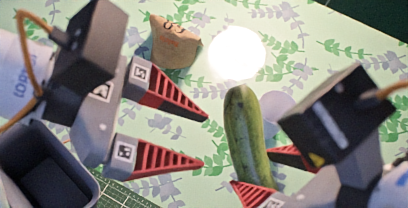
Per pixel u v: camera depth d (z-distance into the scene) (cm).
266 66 88.2
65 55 28.6
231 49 90.1
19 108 33.4
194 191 77.2
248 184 40.0
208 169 78.9
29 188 77.2
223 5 95.2
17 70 32.1
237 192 39.8
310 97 26.6
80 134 34.8
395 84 22.8
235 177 78.2
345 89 26.0
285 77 87.1
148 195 77.0
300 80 86.7
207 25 92.9
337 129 25.4
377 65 88.0
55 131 82.6
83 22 28.6
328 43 90.4
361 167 26.9
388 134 81.4
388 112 26.5
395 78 86.6
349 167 27.7
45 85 33.6
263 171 41.9
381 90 23.9
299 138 26.8
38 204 75.5
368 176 27.8
